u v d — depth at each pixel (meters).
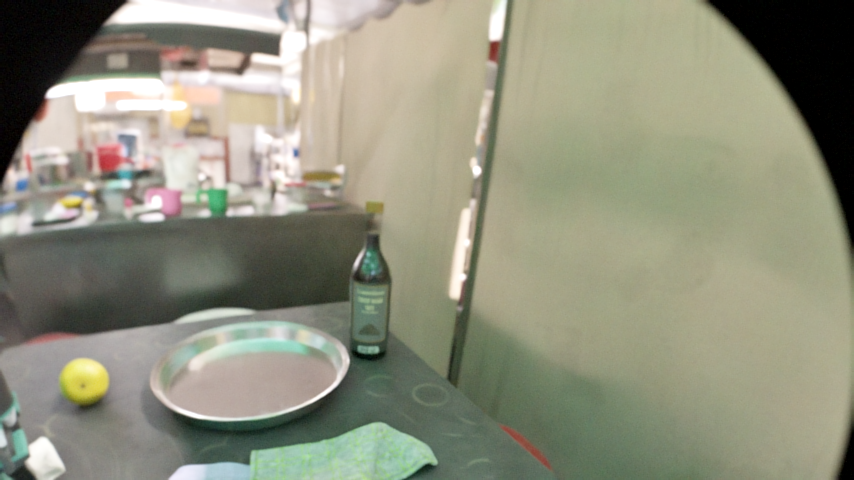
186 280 1.593
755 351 0.744
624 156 0.925
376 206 0.601
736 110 0.691
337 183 2.055
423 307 1.857
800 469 0.678
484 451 0.518
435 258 1.715
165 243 1.487
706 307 0.830
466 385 1.653
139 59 2.648
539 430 1.314
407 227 1.836
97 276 1.388
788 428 0.701
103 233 1.343
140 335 0.708
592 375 1.119
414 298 1.908
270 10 3.553
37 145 6.976
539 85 1.072
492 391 1.510
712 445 0.852
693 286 0.851
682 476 0.927
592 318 1.083
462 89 1.374
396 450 0.491
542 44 1.033
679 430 0.920
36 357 0.595
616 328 1.034
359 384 0.634
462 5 1.269
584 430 1.176
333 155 2.359
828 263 0.593
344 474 0.424
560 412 1.231
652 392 0.978
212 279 1.653
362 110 2.031
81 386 0.482
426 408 0.592
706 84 0.726
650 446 0.996
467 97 1.358
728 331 0.790
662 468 0.972
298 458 0.459
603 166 0.978
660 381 0.955
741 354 0.770
